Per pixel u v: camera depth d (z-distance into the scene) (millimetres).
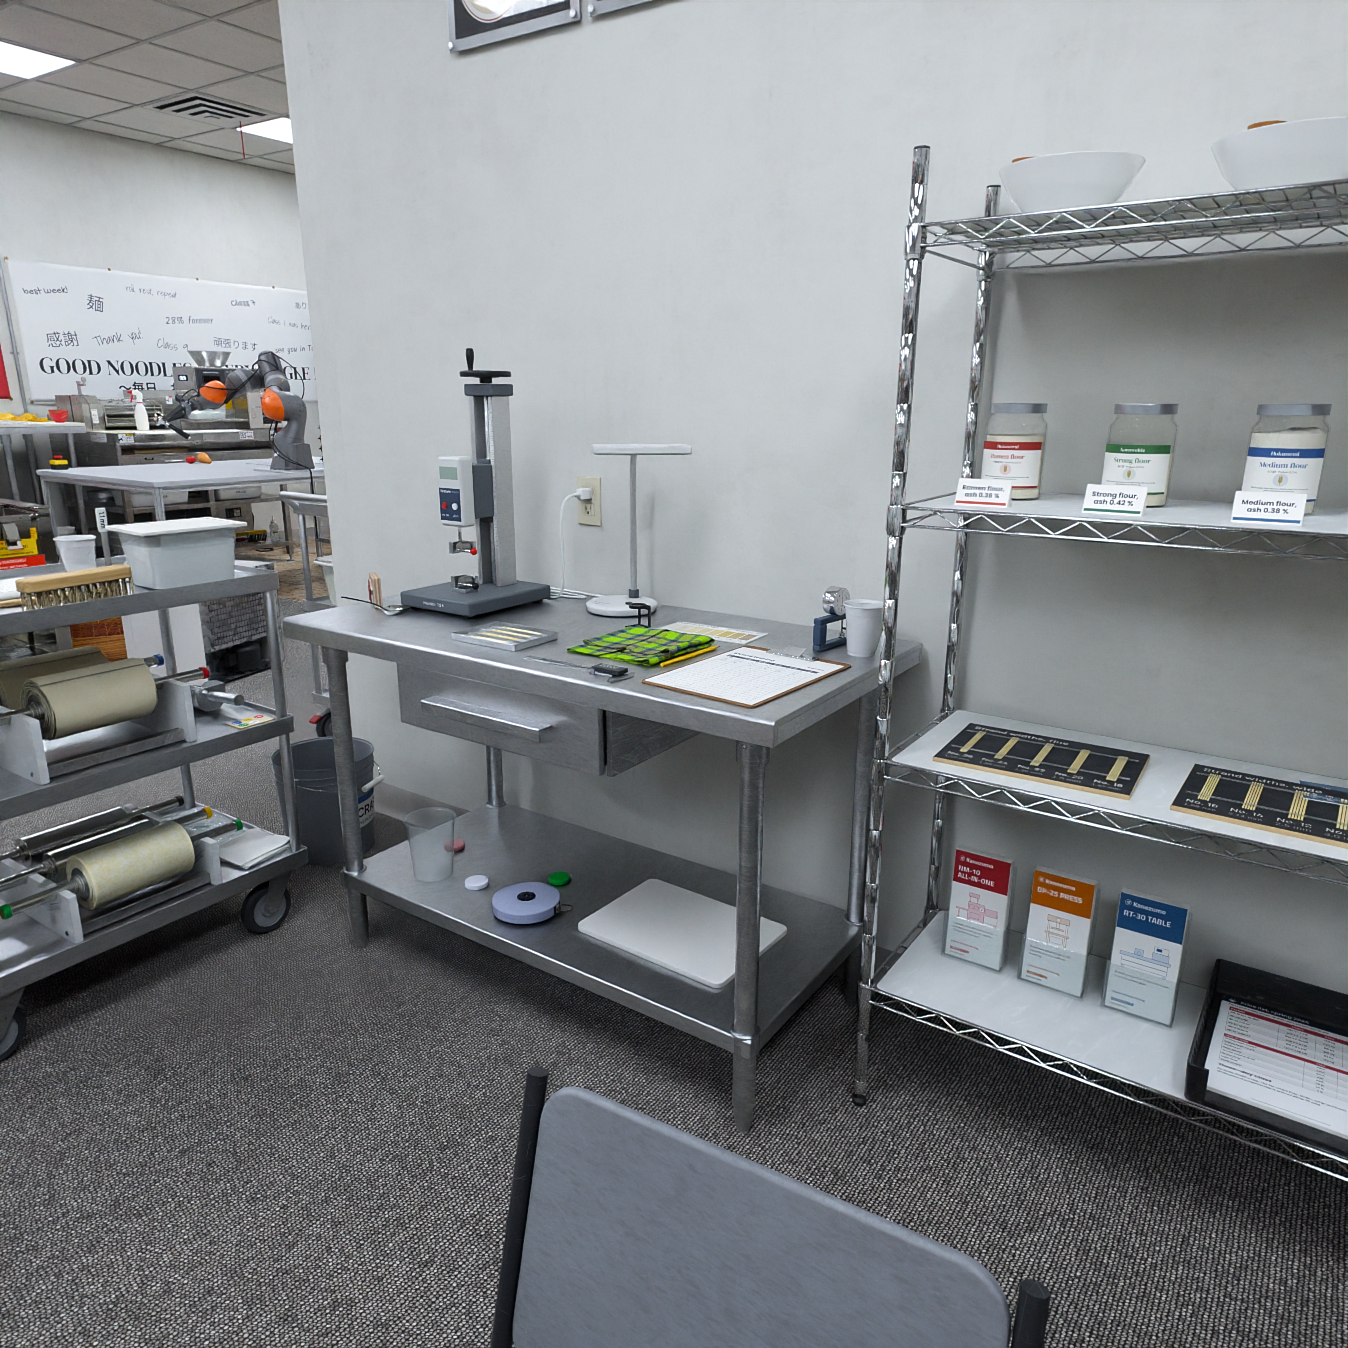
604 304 2195
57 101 6276
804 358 1953
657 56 1991
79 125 6828
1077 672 1787
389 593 2837
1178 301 1574
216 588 2101
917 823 2038
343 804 2216
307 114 2593
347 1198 1610
